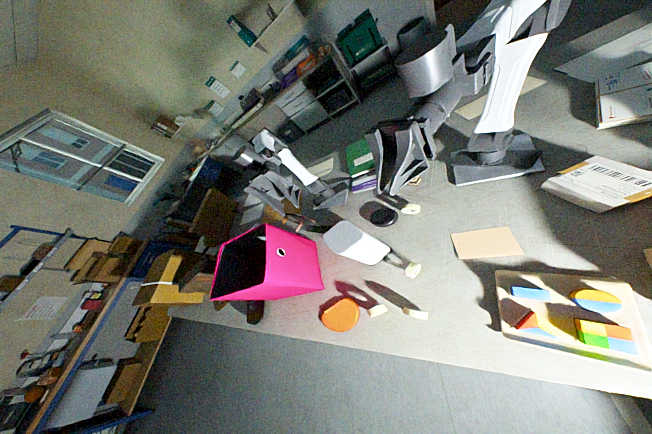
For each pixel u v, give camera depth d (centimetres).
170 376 220.1
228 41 248.2
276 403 135.6
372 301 59.0
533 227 46.0
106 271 217.9
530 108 60.1
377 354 115.3
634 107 44.0
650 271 34.1
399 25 230.3
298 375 136.4
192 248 288.1
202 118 353.4
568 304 36.6
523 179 51.9
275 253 60.5
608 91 48.3
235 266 77.2
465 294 47.1
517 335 38.6
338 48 252.6
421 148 26.1
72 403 176.9
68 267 221.2
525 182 51.3
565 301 36.9
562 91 57.2
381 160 29.4
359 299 61.6
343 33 234.5
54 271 226.9
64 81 289.5
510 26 28.2
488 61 25.7
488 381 86.1
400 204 70.1
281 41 247.1
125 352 249.2
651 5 54.7
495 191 54.4
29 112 252.2
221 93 311.2
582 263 39.0
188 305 123.7
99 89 309.9
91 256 236.4
